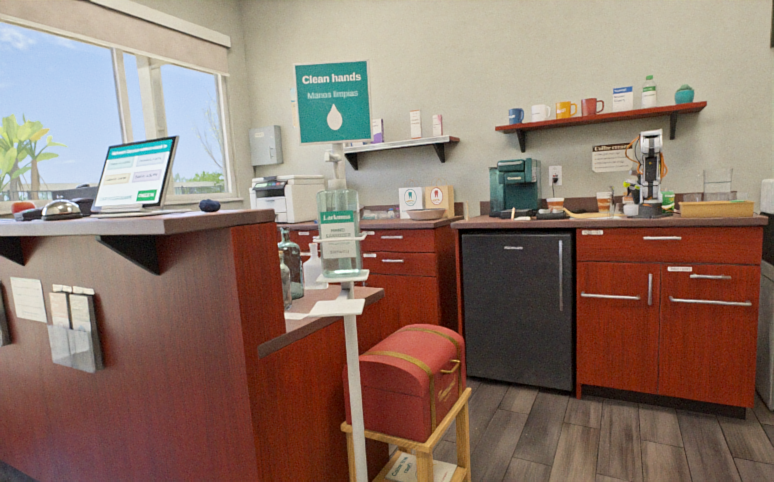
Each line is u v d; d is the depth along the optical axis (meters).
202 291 0.983
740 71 2.075
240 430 0.989
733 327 1.785
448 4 2.690
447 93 2.772
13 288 1.450
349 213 0.911
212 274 0.959
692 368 1.874
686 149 2.218
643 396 2.053
